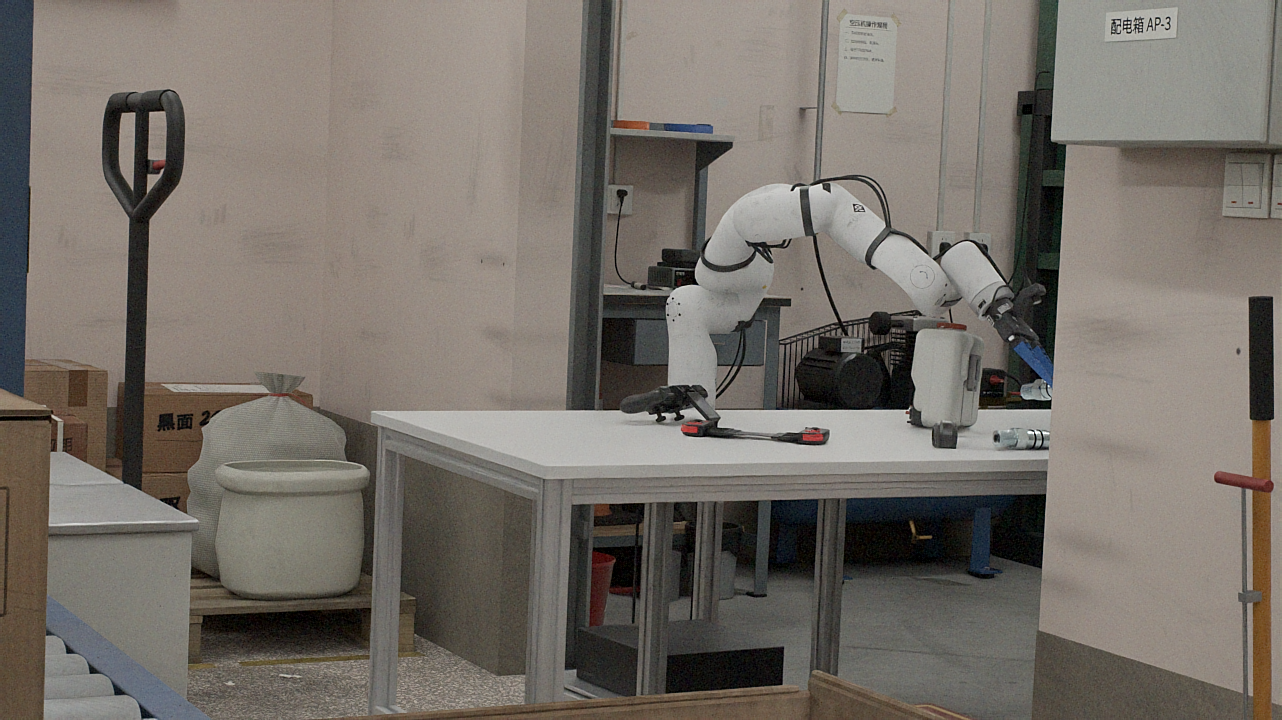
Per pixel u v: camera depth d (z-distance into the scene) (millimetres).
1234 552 3141
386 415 3936
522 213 5259
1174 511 3251
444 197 5644
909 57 7241
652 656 4258
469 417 3965
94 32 6074
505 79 5322
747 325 4550
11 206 2654
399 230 5910
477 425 3839
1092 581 3412
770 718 788
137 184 3587
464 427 3798
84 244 6109
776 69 7025
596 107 5383
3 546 1521
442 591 5625
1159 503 3279
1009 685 5479
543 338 5310
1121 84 3166
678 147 6894
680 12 6859
